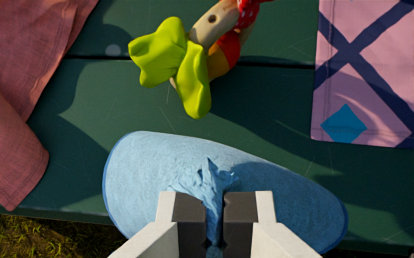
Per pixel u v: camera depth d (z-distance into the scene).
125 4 0.339
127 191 0.226
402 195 0.299
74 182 0.340
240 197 0.132
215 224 0.130
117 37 0.339
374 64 0.304
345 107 0.307
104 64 0.340
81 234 0.917
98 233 0.911
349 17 0.308
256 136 0.318
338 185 0.307
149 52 0.265
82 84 0.342
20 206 0.348
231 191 0.141
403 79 0.300
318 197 0.200
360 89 0.305
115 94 0.337
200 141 0.195
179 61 0.265
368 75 0.304
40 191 0.345
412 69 0.299
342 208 0.217
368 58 0.305
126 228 0.251
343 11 0.309
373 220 0.302
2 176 0.344
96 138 0.339
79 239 0.917
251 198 0.130
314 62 0.313
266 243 0.119
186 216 0.128
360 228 0.303
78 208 0.339
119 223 0.256
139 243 0.121
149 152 0.209
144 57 0.266
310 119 0.312
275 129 0.316
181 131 0.328
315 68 0.311
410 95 0.299
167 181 0.176
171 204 0.133
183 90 0.275
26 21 0.336
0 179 0.346
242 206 0.128
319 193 0.204
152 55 0.265
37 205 0.345
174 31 0.256
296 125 0.313
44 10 0.325
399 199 0.299
